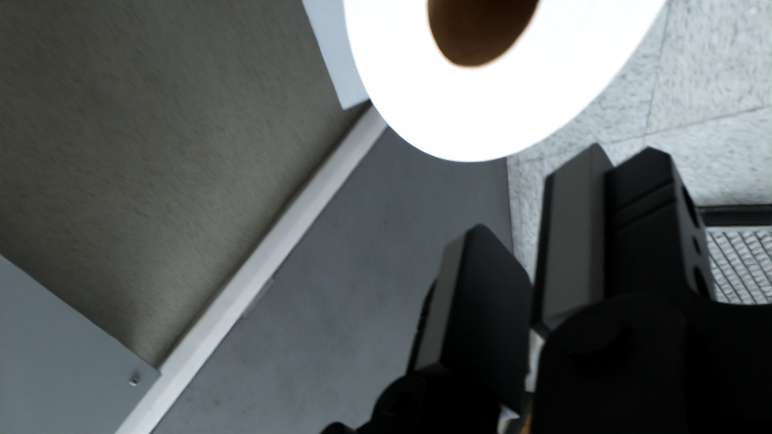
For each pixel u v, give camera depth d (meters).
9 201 0.365
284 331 0.675
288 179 0.588
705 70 0.792
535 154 1.082
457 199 0.985
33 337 0.337
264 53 0.505
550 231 0.051
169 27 0.419
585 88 0.145
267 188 0.566
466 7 0.163
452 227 1.007
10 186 0.363
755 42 0.731
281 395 0.715
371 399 0.954
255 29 0.488
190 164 0.476
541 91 0.153
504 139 0.174
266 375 0.673
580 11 0.129
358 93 0.390
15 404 0.341
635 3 0.122
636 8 0.123
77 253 0.417
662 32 0.777
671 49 0.791
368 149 0.696
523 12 0.163
